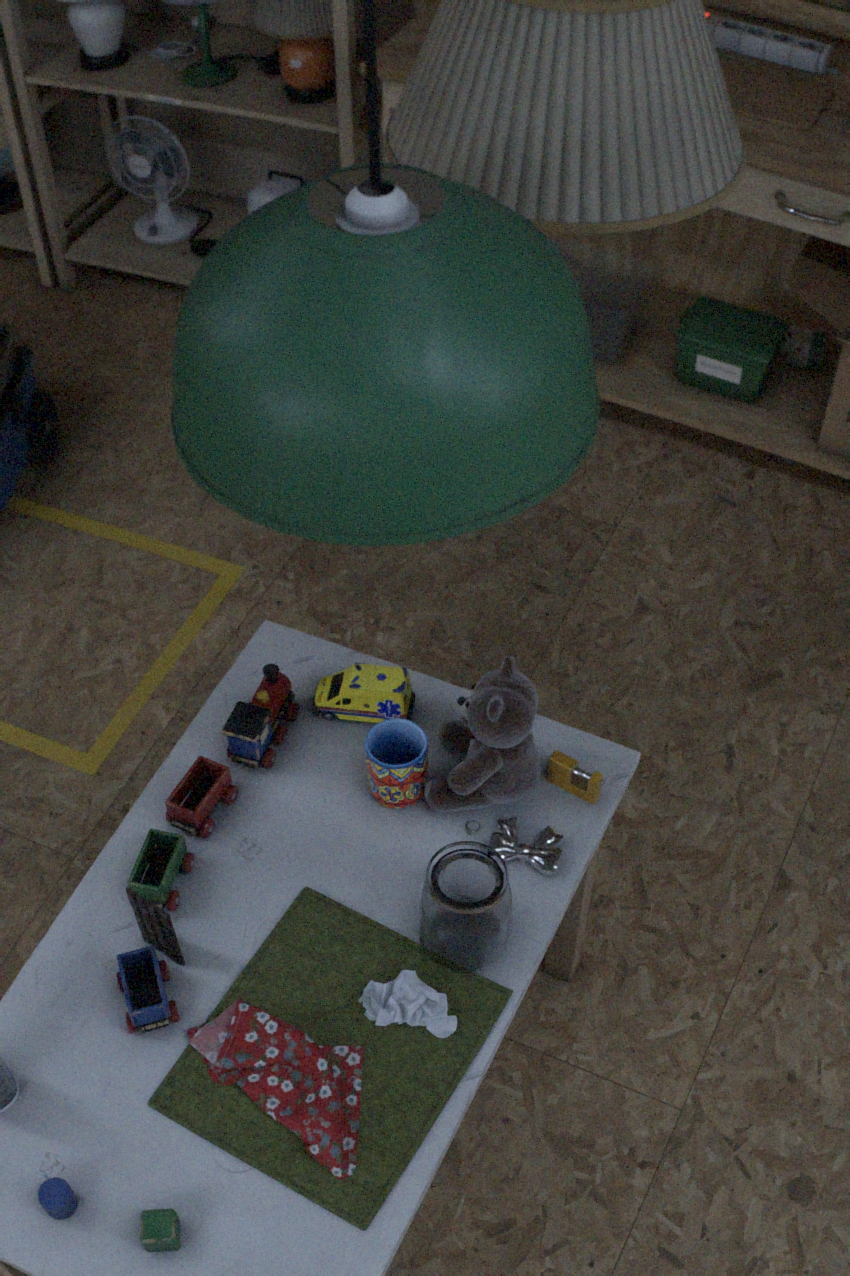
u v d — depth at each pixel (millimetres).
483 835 1870
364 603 2815
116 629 2785
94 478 3005
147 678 2722
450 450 824
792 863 2523
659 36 895
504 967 1776
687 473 3012
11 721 2675
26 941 2441
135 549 2894
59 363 3211
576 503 2960
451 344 793
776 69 2325
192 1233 1611
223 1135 1664
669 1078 2323
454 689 1988
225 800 1874
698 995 2396
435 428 811
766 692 2712
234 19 2897
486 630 2781
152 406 3122
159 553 2887
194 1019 1741
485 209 821
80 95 3245
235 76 2772
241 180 3308
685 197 982
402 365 790
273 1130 1667
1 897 2484
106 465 3025
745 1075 2326
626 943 2443
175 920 1807
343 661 2013
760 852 2534
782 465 3032
